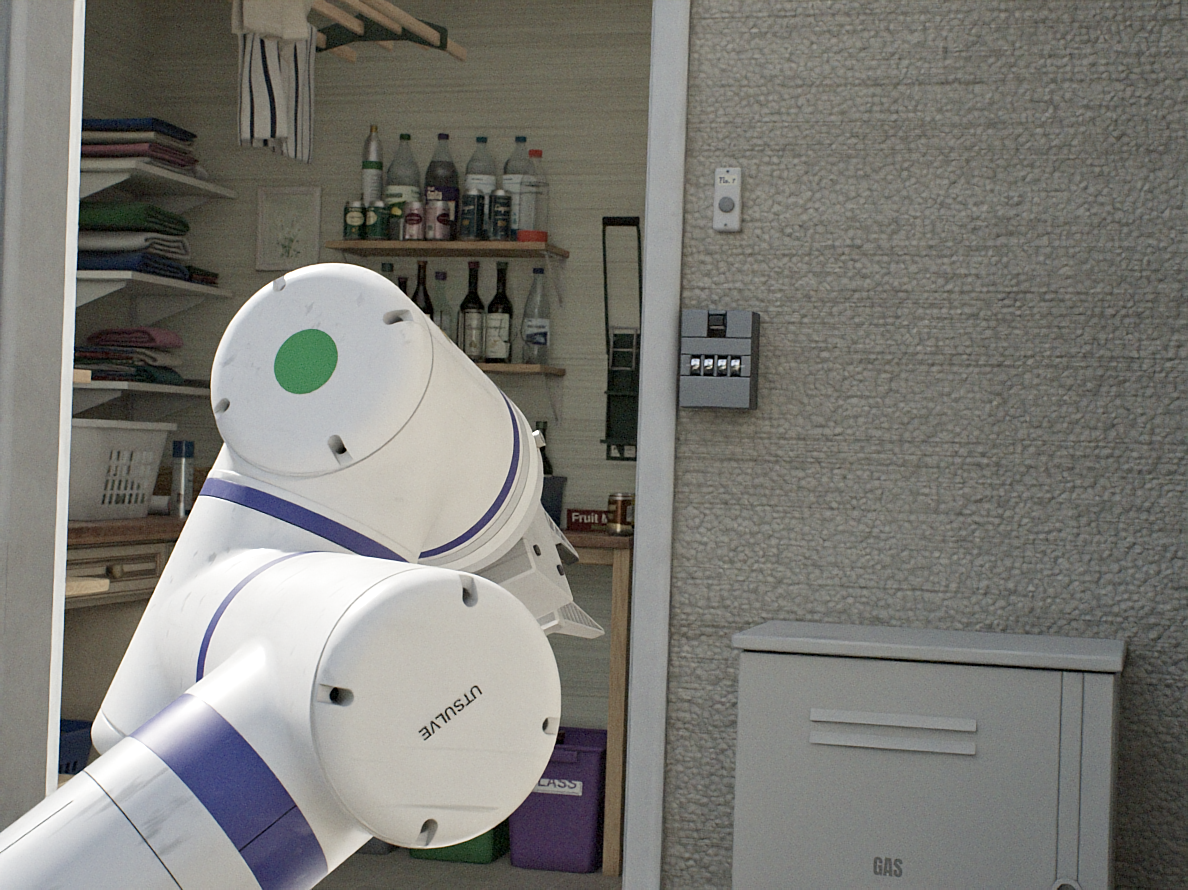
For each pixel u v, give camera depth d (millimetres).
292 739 731
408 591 729
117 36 6111
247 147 6241
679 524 2567
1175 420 2411
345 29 5136
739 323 2501
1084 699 2210
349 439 860
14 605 2704
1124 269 2429
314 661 724
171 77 6312
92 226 5820
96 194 6018
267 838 728
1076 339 2443
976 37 2479
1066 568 2442
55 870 704
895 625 2494
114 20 6091
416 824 729
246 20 4236
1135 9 2431
